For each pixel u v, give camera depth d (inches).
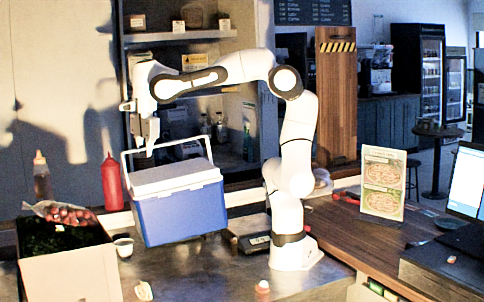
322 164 94.88
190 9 124.95
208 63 139.64
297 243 65.01
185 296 59.51
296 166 61.13
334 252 67.75
